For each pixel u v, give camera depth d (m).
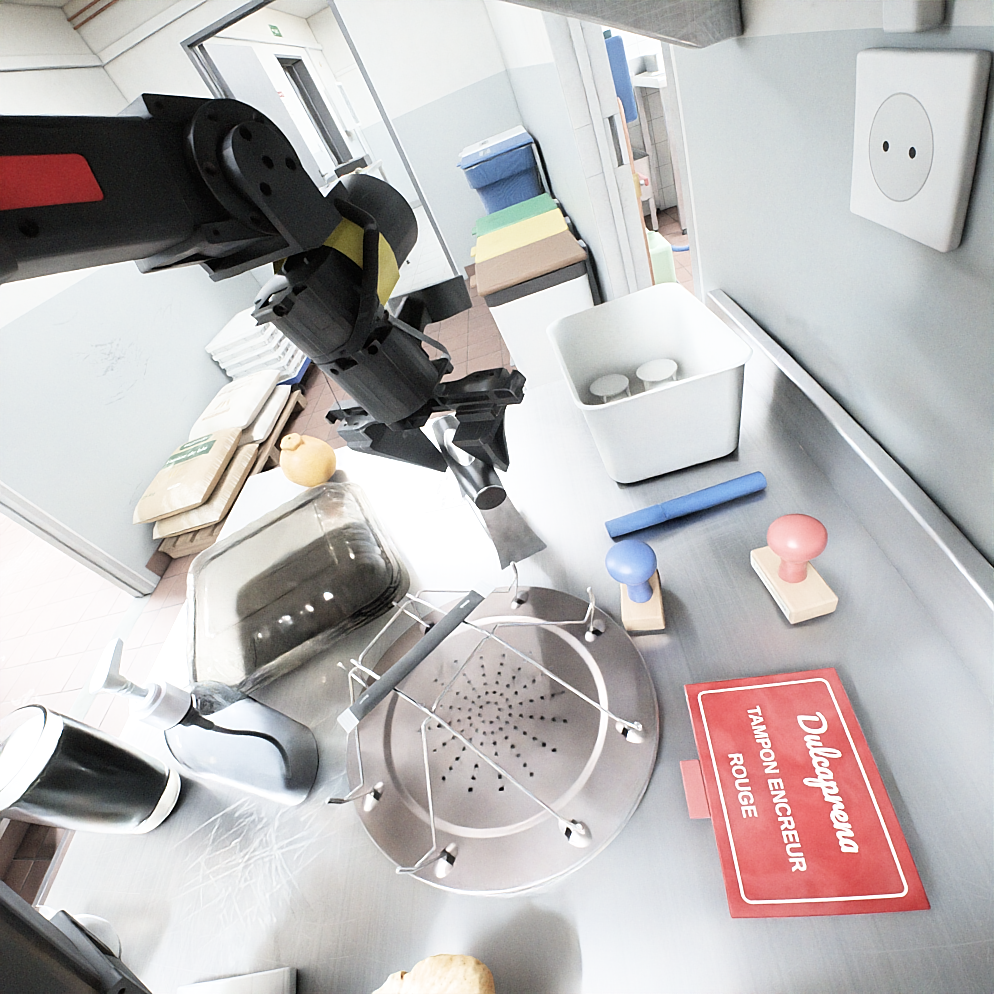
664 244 1.725
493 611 0.407
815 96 0.270
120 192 0.172
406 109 3.046
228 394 2.848
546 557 0.438
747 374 0.504
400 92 2.977
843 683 0.285
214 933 0.305
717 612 0.346
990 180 0.180
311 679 0.432
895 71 0.195
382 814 0.320
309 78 5.111
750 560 0.365
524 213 2.258
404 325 0.308
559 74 1.124
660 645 0.344
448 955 0.220
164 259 0.217
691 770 0.270
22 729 0.340
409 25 2.725
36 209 0.151
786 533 0.288
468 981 0.206
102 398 2.298
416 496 0.568
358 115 6.254
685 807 0.271
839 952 0.205
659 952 0.229
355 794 0.336
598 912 0.250
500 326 1.825
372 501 0.592
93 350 2.314
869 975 0.195
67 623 2.359
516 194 2.593
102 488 2.179
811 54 0.257
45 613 2.514
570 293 1.731
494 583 0.437
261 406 2.783
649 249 1.738
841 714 0.261
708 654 0.328
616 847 0.269
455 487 0.553
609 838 0.267
